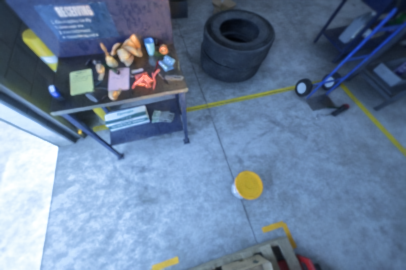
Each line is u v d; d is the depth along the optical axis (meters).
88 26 1.096
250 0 3.582
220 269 1.460
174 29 3.049
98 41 1.187
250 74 2.399
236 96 2.369
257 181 1.537
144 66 1.218
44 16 1.005
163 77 1.152
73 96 1.070
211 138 2.049
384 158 1.997
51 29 1.066
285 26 3.187
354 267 1.509
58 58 1.220
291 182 1.829
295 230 1.617
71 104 1.042
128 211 1.646
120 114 1.635
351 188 1.822
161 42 1.311
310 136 2.105
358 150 2.034
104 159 1.883
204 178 1.821
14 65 1.428
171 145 1.989
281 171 1.883
